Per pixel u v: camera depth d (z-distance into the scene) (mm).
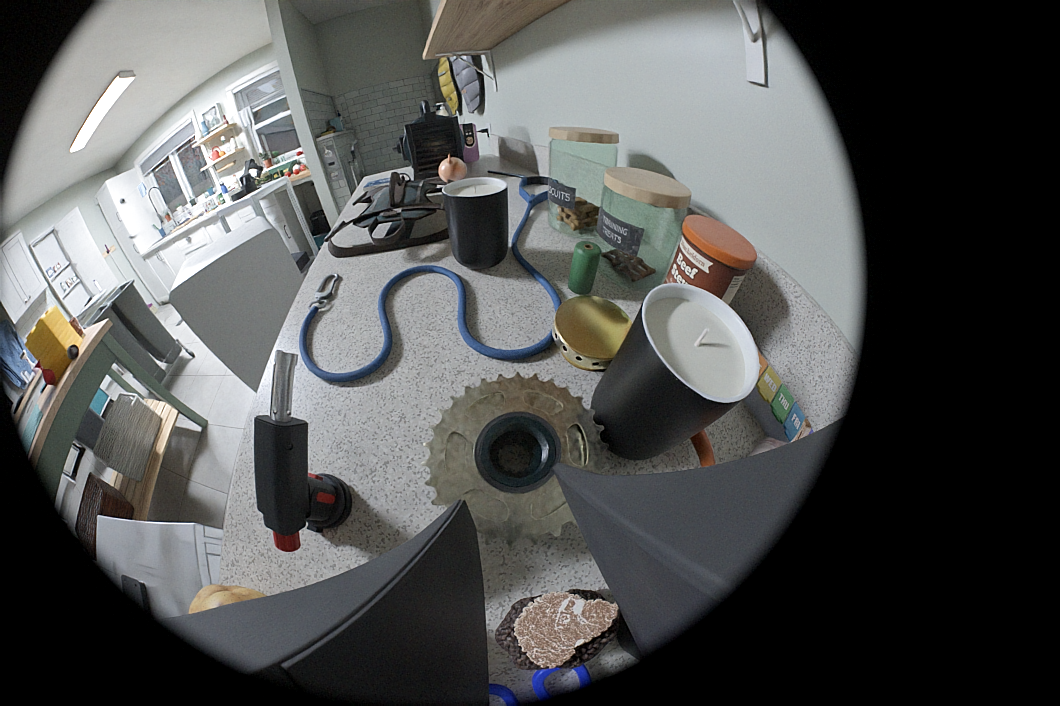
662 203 168
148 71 677
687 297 100
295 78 1191
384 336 252
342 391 213
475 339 230
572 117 425
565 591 51
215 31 816
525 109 615
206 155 1917
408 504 128
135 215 1833
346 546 102
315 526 107
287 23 969
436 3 966
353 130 2139
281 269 896
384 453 162
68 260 920
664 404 72
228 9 663
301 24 1184
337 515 113
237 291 789
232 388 1256
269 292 888
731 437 79
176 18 424
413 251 398
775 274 93
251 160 1671
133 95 771
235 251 740
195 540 99
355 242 469
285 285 930
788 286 76
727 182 145
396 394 204
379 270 371
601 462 98
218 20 714
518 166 752
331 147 1576
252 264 804
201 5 468
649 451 88
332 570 86
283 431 101
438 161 696
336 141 1605
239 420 1062
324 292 337
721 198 161
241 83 1629
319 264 425
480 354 223
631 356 97
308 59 1387
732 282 106
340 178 1728
